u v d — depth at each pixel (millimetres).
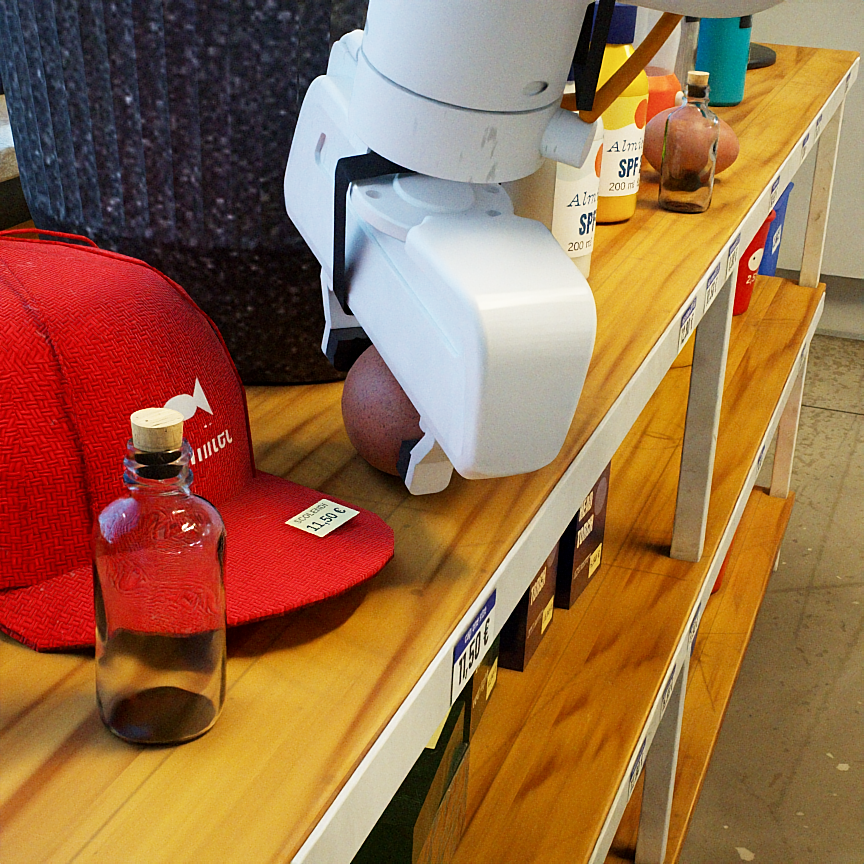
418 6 527
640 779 1597
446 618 561
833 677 2048
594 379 809
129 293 572
